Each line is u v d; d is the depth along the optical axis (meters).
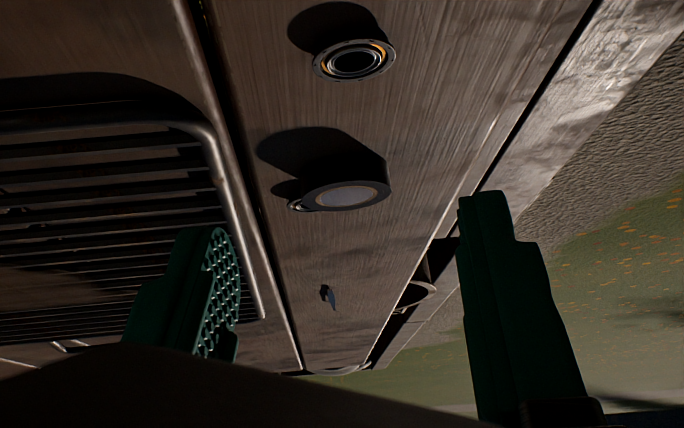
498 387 0.119
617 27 0.858
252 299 0.730
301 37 0.279
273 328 1.001
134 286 0.652
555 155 1.257
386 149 0.398
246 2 0.254
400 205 0.500
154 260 0.557
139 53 0.281
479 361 0.125
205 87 0.314
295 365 1.534
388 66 0.294
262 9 0.259
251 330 1.001
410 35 0.285
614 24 0.851
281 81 0.312
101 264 0.557
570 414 0.109
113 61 0.285
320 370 5.798
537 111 1.070
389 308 0.920
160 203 0.433
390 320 4.827
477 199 0.163
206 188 0.403
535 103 1.044
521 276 0.139
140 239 0.495
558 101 1.043
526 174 1.341
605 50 0.910
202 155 0.358
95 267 0.557
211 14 0.261
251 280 0.642
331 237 0.565
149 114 0.312
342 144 0.385
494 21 0.281
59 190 0.404
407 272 0.717
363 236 0.570
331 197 0.433
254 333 1.031
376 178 0.398
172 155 0.381
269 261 0.649
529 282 0.137
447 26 0.281
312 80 0.313
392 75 0.316
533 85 0.985
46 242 0.497
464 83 0.329
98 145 0.340
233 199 0.434
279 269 0.660
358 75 0.298
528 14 0.279
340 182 0.393
